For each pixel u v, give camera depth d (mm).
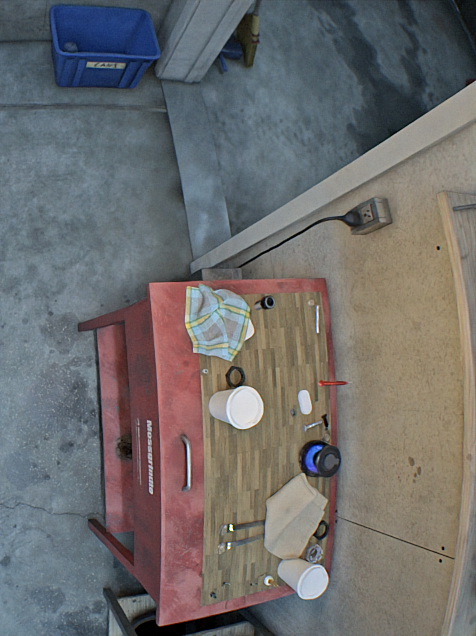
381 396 850
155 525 1057
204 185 1977
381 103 2069
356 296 934
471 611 411
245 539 965
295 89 2056
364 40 2122
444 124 572
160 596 958
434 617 583
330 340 1023
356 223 843
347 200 928
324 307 1031
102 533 1609
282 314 1027
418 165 676
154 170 1986
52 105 2018
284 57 2078
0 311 1915
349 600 872
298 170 2002
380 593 765
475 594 414
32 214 1958
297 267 1183
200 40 1709
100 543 1821
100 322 1564
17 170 1978
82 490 1844
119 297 1925
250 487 984
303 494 957
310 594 843
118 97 2023
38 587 1799
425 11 2196
